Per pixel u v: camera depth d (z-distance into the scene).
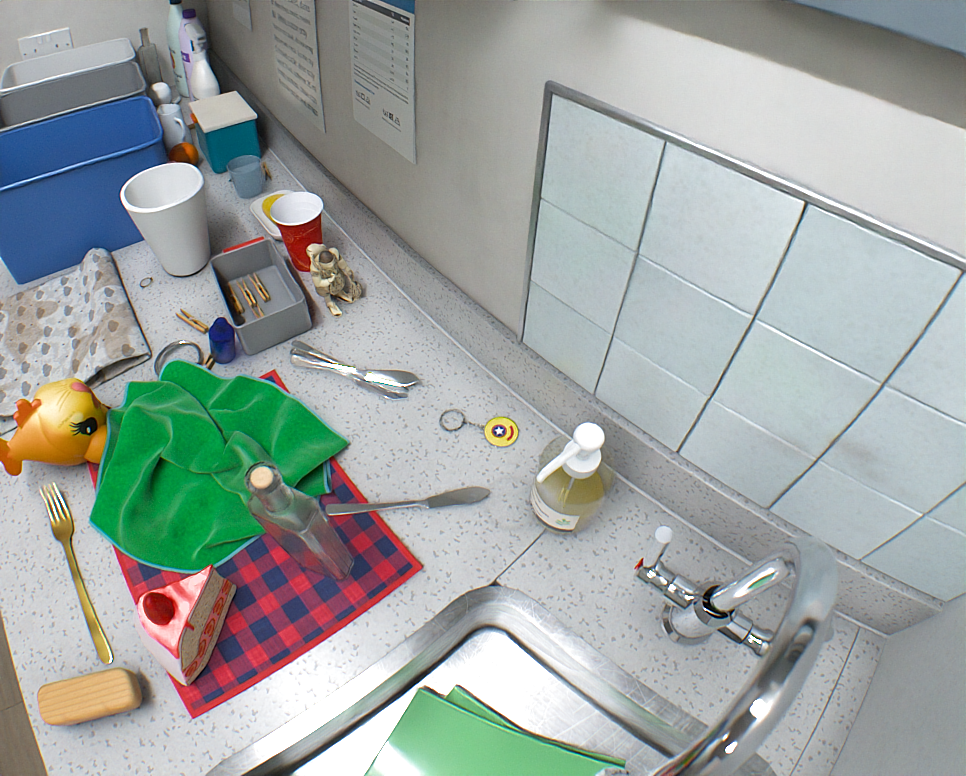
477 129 0.469
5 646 0.335
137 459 0.344
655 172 0.332
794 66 0.255
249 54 0.983
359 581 0.308
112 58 1.043
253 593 0.272
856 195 0.245
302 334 0.569
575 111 0.368
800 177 0.267
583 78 0.365
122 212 0.622
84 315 0.492
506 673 0.324
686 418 0.365
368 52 0.577
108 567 0.243
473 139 0.478
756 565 0.223
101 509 0.284
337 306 0.622
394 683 0.256
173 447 0.360
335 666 0.233
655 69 0.321
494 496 0.409
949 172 0.205
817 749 0.155
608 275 0.387
